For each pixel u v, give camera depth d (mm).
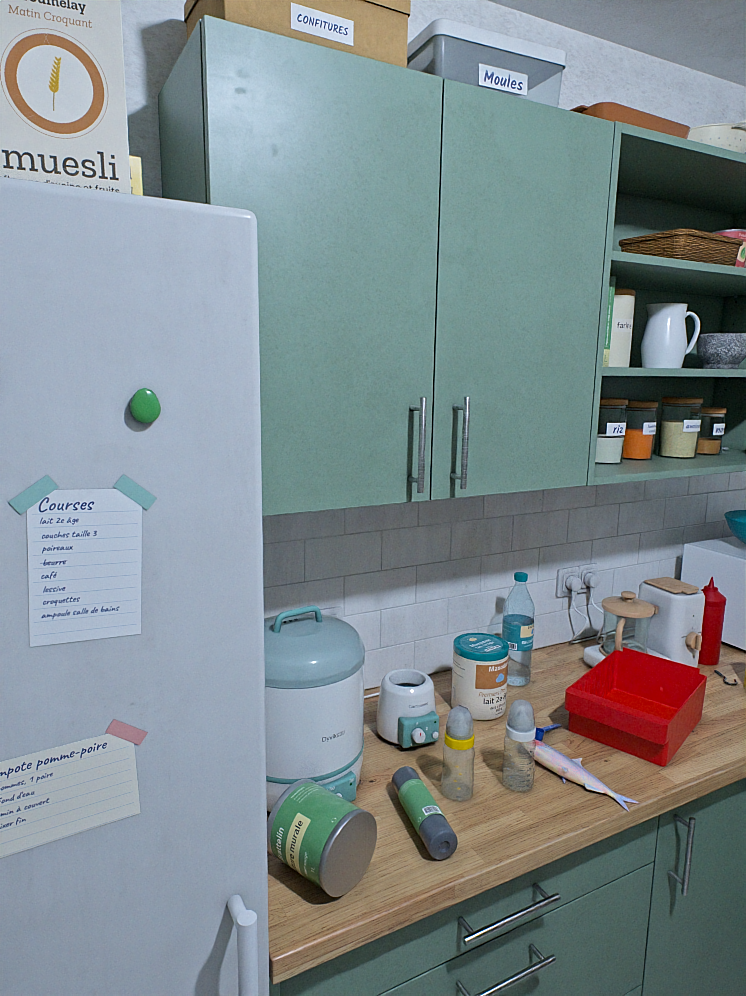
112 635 661
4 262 566
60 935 689
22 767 642
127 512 648
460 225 1167
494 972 1165
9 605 613
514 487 1327
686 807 1360
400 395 1168
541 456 1347
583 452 1401
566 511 1858
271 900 990
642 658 1606
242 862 777
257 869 788
